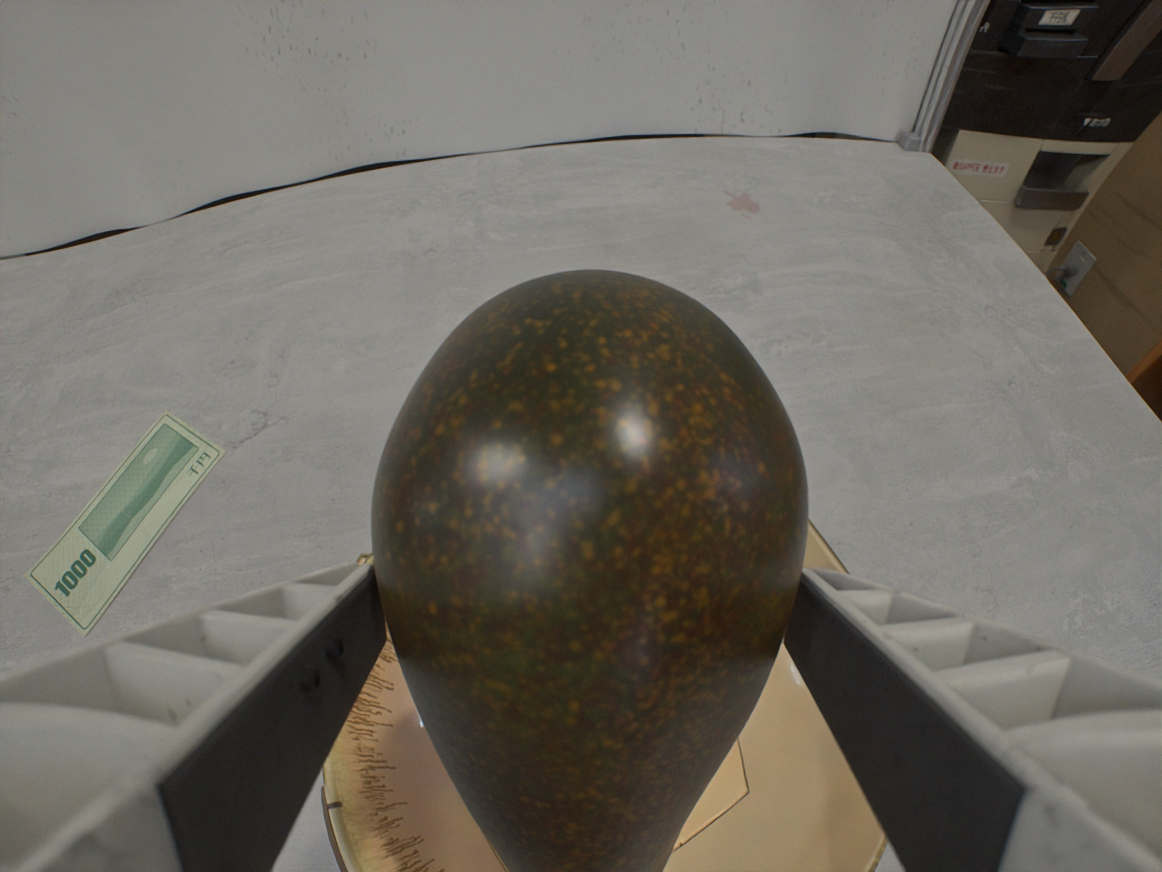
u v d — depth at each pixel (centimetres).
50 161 43.7
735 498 7.2
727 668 7.4
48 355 40.1
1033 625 28.7
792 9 47.0
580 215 48.8
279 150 49.8
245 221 49.6
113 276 46.0
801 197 51.7
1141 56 63.3
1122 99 67.9
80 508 31.9
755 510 7.4
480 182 51.8
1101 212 105.2
